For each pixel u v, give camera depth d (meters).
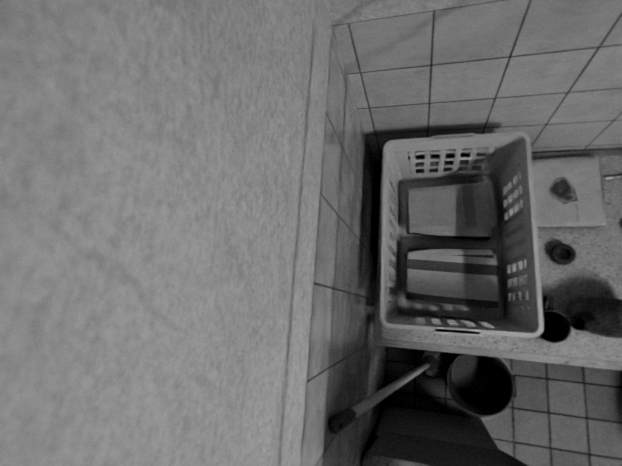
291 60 0.466
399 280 1.136
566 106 0.872
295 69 0.481
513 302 0.966
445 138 0.953
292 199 0.478
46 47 0.161
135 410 0.215
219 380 0.307
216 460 0.304
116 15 0.198
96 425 0.189
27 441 0.156
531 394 1.711
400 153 1.040
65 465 0.173
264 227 0.393
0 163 0.144
